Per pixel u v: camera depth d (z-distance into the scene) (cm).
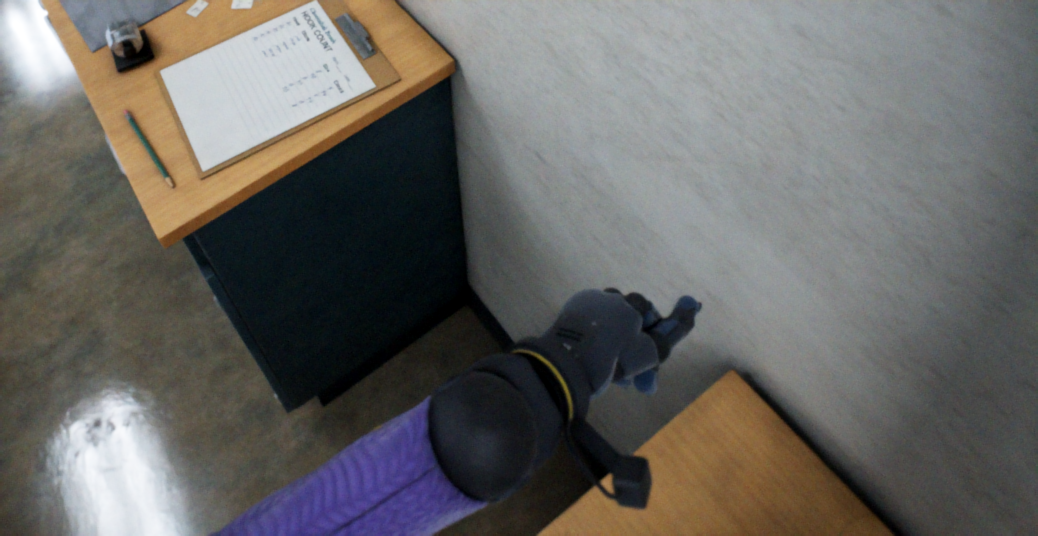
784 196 67.8
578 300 61.0
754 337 82.9
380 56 119.4
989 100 47.2
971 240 53.2
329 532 46.8
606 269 107.2
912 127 53.0
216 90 118.8
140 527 160.2
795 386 80.6
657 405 114.6
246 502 160.8
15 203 218.5
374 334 163.0
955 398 61.6
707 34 66.4
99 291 197.1
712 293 86.0
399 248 147.0
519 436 48.0
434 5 115.2
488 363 53.2
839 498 78.0
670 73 73.5
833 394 75.5
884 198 58.1
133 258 202.1
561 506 153.2
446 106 127.4
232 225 114.0
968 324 56.9
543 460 50.6
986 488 63.5
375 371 175.1
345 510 47.2
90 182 220.1
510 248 138.3
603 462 50.1
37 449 173.1
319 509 47.7
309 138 111.1
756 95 64.7
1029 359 53.8
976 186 50.9
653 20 71.9
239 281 123.5
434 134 130.4
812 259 68.6
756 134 67.1
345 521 46.9
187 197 107.1
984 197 50.7
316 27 125.0
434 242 153.7
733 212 75.4
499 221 136.5
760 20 60.3
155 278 197.5
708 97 70.3
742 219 74.7
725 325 86.9
